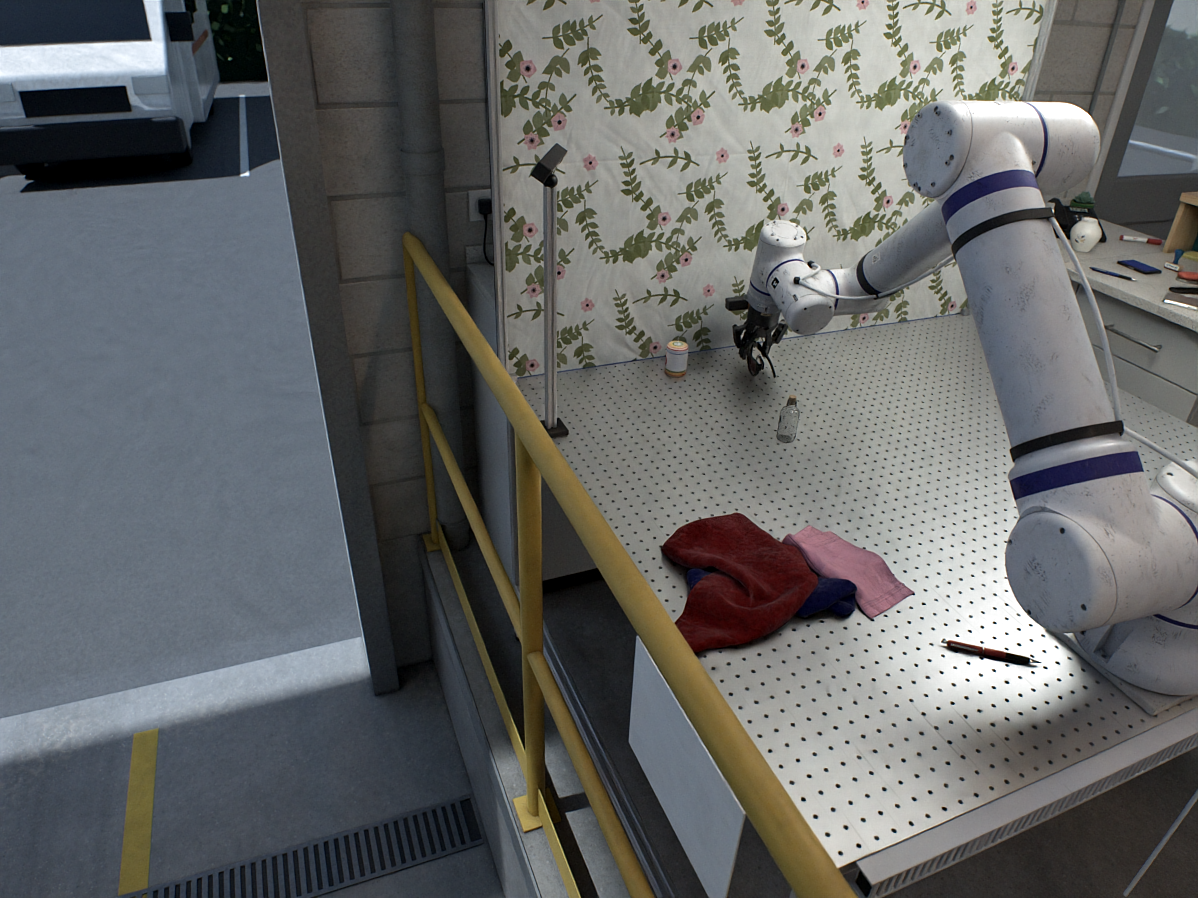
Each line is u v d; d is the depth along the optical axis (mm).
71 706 2747
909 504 1483
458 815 2447
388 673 2813
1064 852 1744
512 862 1955
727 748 740
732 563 1242
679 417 1745
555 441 1644
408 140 1944
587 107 1624
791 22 1691
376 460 2482
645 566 1311
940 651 1161
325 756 2618
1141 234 2781
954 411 1805
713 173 1805
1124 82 2803
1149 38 2764
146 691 2820
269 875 2257
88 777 2507
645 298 1905
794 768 984
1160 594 949
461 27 1955
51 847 2296
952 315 2320
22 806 2405
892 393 1873
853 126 1878
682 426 1711
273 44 1741
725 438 1673
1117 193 3097
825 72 1780
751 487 1518
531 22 1501
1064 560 959
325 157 1992
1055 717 1058
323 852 2325
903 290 2201
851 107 1850
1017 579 1040
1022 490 1029
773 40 1697
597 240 1782
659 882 1459
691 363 1982
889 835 907
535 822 1782
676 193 1796
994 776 977
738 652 1151
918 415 1784
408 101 1894
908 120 1927
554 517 2250
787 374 1944
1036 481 1004
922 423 1752
